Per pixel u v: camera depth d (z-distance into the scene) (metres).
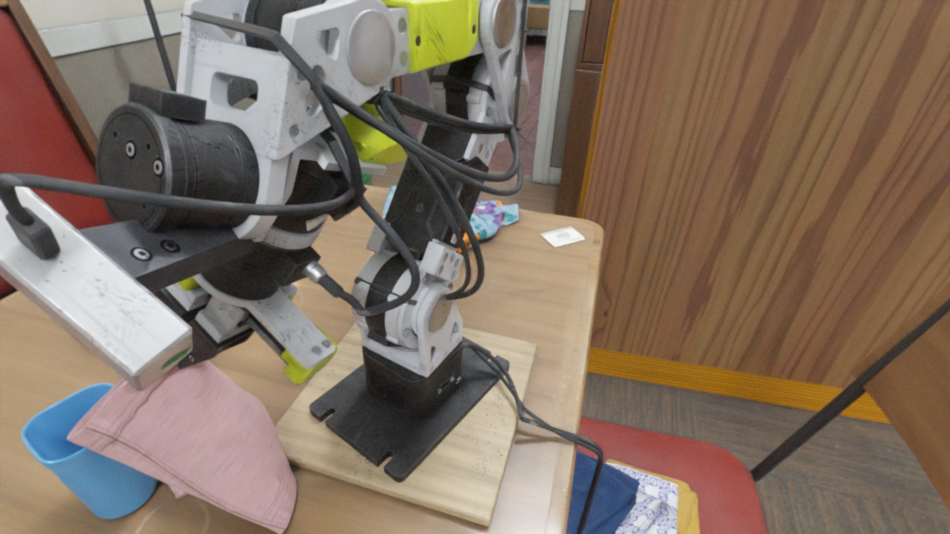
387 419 0.476
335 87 0.243
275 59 0.225
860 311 1.261
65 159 1.120
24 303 0.639
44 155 1.077
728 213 1.192
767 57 0.994
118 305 0.178
